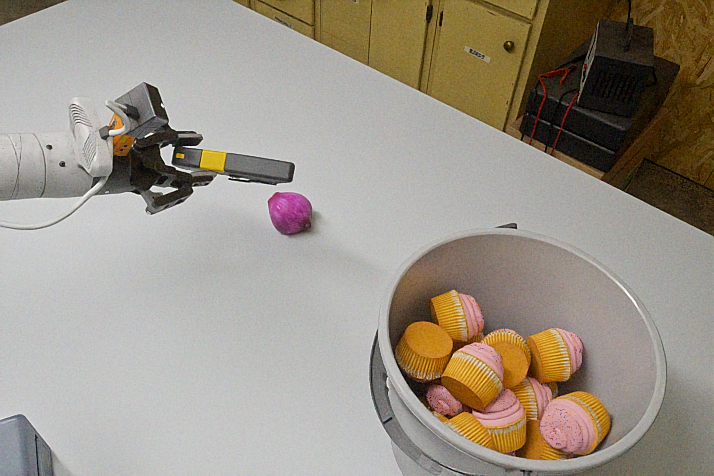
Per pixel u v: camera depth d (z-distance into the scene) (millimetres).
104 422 764
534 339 687
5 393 785
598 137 1705
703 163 2319
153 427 762
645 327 602
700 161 2322
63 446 740
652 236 1025
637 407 573
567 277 685
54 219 631
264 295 910
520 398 677
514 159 1151
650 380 571
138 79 1289
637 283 953
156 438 753
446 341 658
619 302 638
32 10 3149
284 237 992
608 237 1020
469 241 681
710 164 2302
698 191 2361
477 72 2062
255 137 1168
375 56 2346
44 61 1325
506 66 1971
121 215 1013
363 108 1245
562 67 1842
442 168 1125
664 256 995
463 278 721
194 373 817
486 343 682
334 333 869
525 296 734
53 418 765
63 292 900
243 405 788
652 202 2307
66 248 959
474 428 608
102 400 784
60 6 1497
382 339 576
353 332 871
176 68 1322
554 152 1833
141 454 738
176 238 982
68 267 933
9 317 866
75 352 831
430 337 659
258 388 805
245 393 799
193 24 1456
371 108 1246
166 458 736
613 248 1003
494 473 543
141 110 611
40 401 780
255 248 974
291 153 1139
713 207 2301
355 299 912
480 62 2032
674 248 1008
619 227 1037
